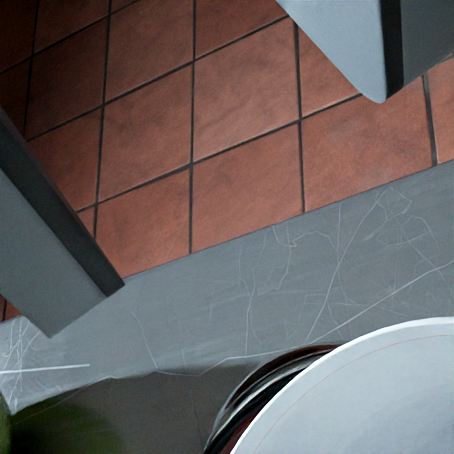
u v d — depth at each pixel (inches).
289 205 60.23
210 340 12.97
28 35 84.53
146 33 75.05
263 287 12.79
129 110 72.75
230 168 64.36
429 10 2.85
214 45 69.90
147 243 66.24
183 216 65.25
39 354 14.81
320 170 59.82
